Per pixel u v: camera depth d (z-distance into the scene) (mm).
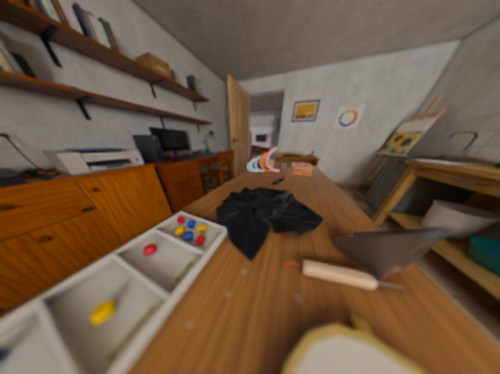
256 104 4006
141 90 1259
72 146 927
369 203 1827
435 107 1528
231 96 1938
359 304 136
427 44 1478
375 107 1882
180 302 134
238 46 1580
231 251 198
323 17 1191
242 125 2519
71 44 799
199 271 166
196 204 340
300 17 1196
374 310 131
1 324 106
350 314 121
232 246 207
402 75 1653
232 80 1881
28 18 630
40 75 768
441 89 1499
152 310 124
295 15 1179
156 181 1152
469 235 892
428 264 934
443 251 820
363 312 130
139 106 1067
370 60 1706
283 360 100
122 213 949
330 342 101
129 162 913
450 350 107
